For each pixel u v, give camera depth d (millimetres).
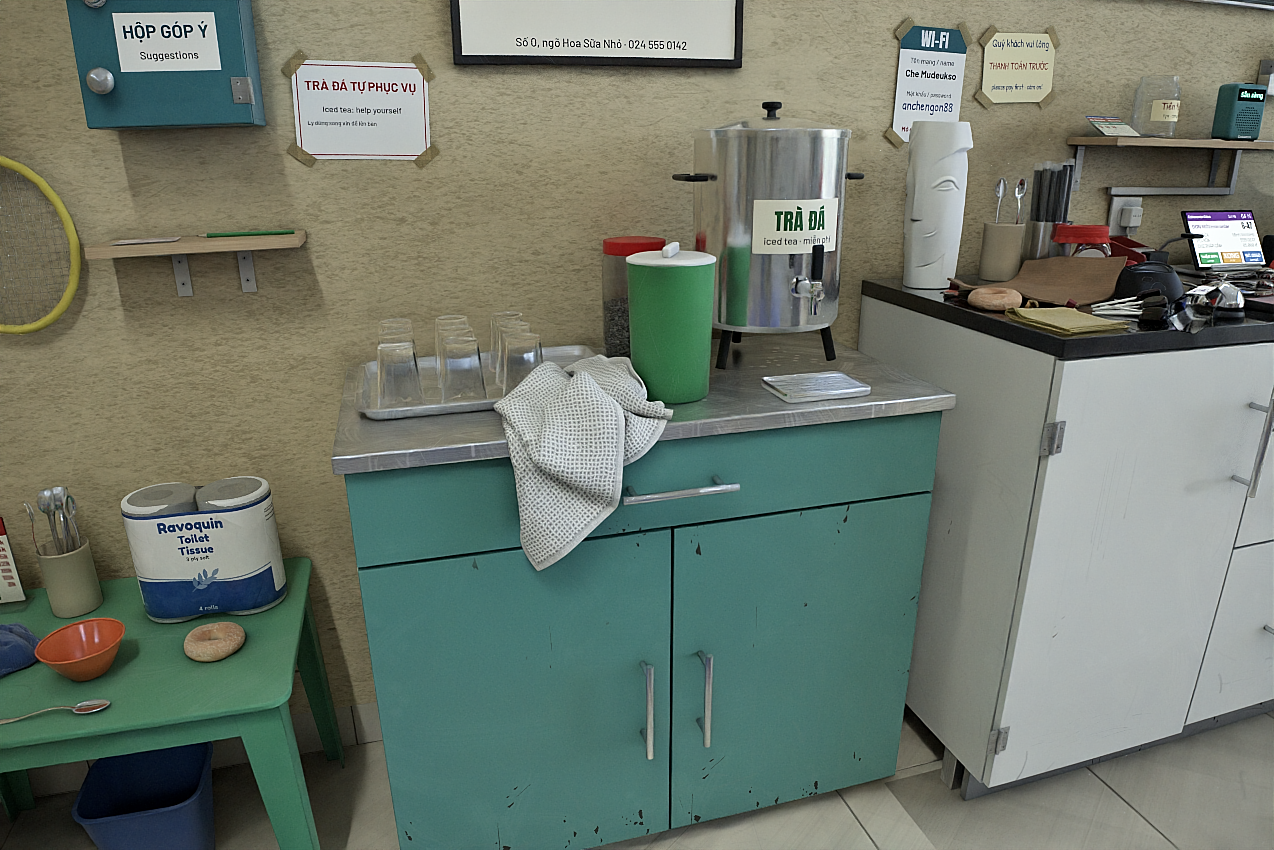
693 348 1174
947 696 1503
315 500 1485
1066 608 1319
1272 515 1399
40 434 1319
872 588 1329
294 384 1410
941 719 1528
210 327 1343
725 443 1168
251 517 1249
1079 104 1662
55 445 1331
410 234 1385
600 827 1333
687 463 1161
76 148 1207
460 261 1423
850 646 1356
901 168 1597
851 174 1322
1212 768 1562
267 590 1295
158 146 1238
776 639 1307
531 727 1231
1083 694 1402
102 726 1033
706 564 1224
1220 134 1699
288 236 1238
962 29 1540
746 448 1180
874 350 1633
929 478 1290
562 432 1060
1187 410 1256
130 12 1060
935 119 1579
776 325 1287
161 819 1245
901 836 1433
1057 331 1186
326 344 1404
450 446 1042
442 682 1164
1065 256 1535
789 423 1169
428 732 1184
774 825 1464
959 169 1467
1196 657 1464
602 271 1498
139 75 1086
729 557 1232
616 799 1323
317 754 1643
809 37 1465
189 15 1080
